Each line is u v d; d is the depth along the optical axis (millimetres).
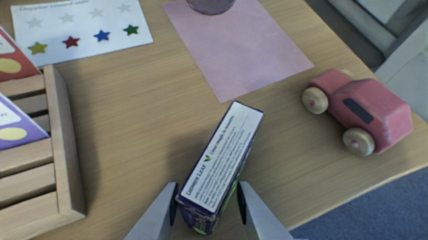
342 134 270
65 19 338
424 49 1087
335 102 258
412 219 1000
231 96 289
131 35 329
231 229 222
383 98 234
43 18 337
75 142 255
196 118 274
